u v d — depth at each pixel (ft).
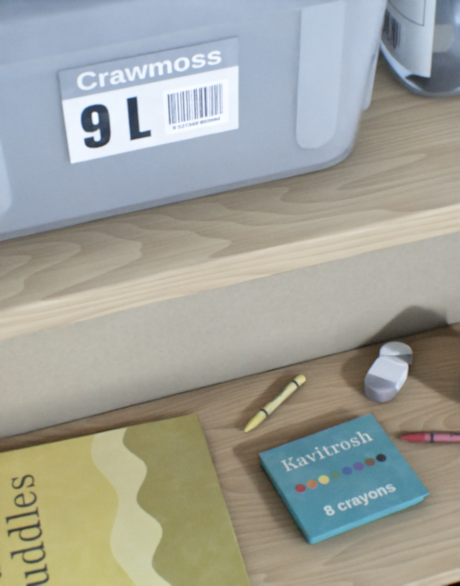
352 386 3.906
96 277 2.242
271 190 2.424
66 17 1.954
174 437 3.727
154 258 2.277
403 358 3.947
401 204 2.372
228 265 2.276
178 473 3.618
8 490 3.595
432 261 3.892
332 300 3.865
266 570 3.381
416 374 3.935
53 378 3.707
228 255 2.275
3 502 3.561
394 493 3.500
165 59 2.130
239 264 2.283
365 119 2.604
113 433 3.750
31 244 2.324
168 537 3.441
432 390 3.878
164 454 3.677
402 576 3.348
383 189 2.411
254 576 3.368
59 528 3.481
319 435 3.681
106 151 2.240
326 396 3.877
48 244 2.322
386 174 2.449
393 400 3.852
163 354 3.787
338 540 3.449
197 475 3.609
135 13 1.987
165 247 2.301
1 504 3.556
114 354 3.722
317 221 2.342
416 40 2.567
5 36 1.942
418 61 2.595
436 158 2.484
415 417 3.793
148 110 2.201
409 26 2.564
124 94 2.158
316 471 3.574
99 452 3.694
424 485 3.587
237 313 3.771
